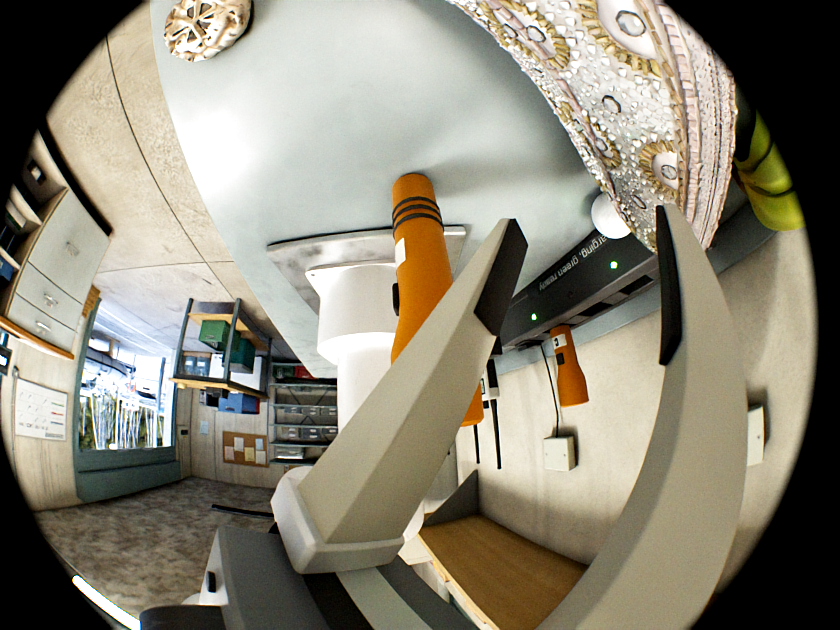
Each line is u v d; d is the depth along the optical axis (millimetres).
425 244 118
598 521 287
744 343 92
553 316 255
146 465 1828
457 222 193
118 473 1178
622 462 285
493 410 441
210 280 1596
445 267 117
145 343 2901
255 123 90
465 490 757
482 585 312
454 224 195
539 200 163
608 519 266
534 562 344
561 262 239
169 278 1431
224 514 2009
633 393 296
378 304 207
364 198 163
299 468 225
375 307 206
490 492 694
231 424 3736
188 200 856
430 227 124
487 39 55
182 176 710
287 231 185
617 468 292
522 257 60
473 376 55
